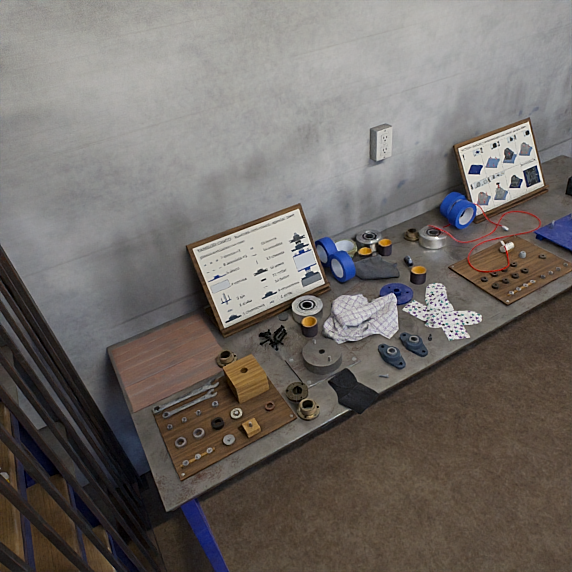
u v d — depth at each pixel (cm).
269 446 128.9
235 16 130.5
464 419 217.2
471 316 159.2
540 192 214.6
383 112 173.0
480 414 218.4
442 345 150.8
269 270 168.7
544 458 198.7
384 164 186.7
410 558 174.2
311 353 147.6
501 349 247.3
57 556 96.1
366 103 167.2
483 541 176.1
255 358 155.1
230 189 158.3
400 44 161.4
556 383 227.2
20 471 84.3
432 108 183.7
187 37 127.2
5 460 82.5
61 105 120.9
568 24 196.3
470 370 238.8
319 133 164.1
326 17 143.5
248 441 129.8
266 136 154.6
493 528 179.3
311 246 174.3
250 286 166.4
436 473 198.6
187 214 155.3
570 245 179.7
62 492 107.2
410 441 211.4
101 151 131.6
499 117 205.4
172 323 173.2
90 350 164.3
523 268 173.2
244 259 165.0
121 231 147.0
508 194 208.1
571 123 233.6
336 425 222.0
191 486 122.1
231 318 164.6
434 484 195.0
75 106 122.6
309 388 143.0
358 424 221.2
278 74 145.4
